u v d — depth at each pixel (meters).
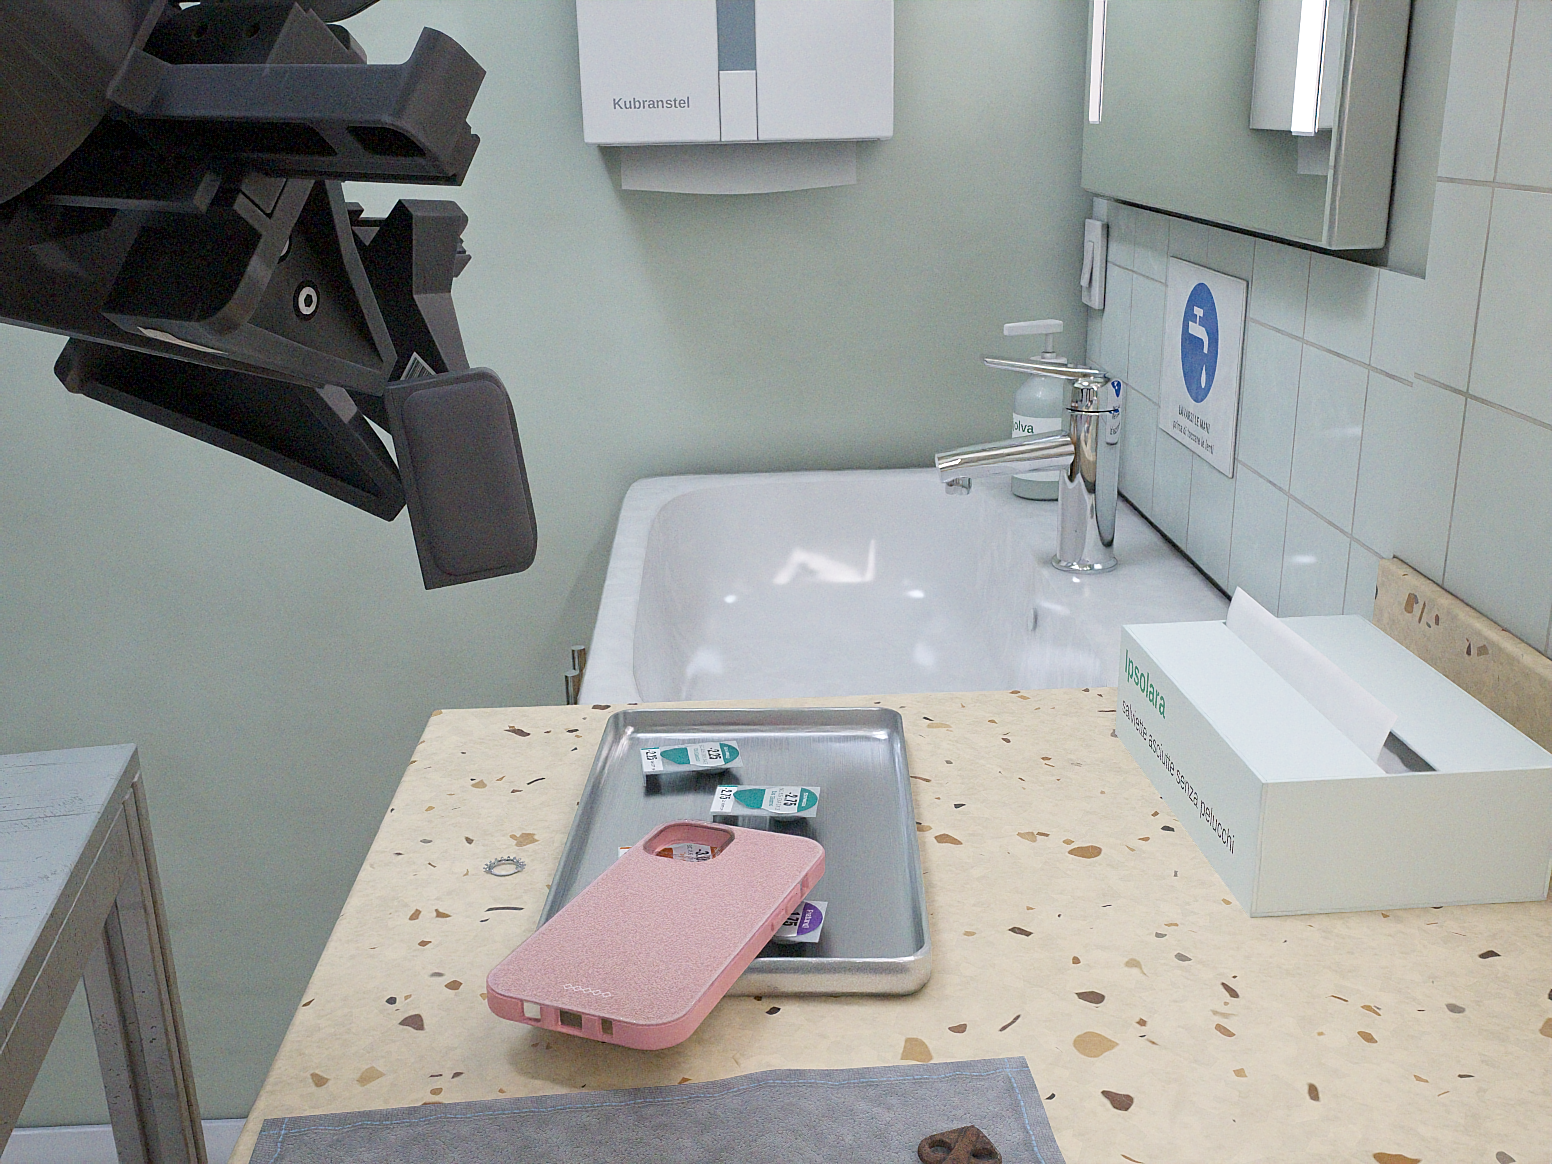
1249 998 0.547
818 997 0.553
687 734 0.773
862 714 0.769
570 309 1.467
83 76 0.233
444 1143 0.476
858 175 1.438
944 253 1.464
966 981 0.561
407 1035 0.536
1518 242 0.684
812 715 0.770
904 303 1.478
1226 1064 0.510
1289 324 0.962
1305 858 0.593
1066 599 1.114
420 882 0.641
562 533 1.539
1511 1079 0.499
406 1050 0.527
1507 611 0.704
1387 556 0.830
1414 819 0.591
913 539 1.487
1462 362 0.739
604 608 1.110
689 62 1.280
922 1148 0.460
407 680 1.583
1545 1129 0.475
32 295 0.280
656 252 1.453
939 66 1.409
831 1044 0.526
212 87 0.235
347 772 1.614
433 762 0.759
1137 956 0.575
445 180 0.230
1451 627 0.741
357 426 0.362
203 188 0.238
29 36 0.225
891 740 0.760
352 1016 0.548
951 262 1.467
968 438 1.524
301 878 1.652
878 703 0.821
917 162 1.436
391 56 1.387
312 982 0.570
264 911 1.663
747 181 1.376
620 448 1.513
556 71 1.397
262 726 1.593
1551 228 0.657
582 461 1.516
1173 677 0.687
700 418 1.507
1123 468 1.372
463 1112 0.490
